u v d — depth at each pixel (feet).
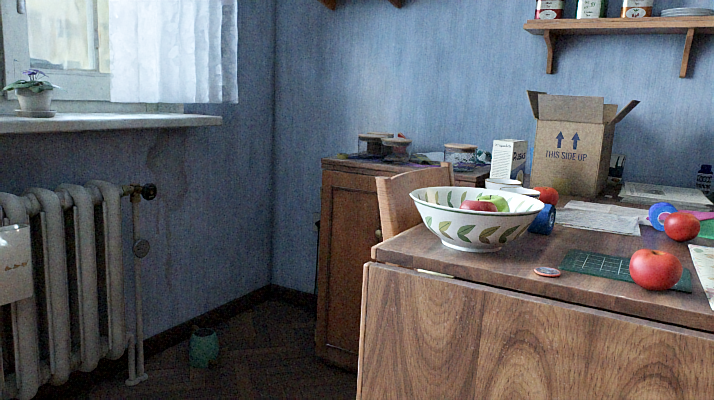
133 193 5.681
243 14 7.284
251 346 7.027
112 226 5.283
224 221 7.526
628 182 5.530
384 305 2.921
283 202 8.326
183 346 6.935
